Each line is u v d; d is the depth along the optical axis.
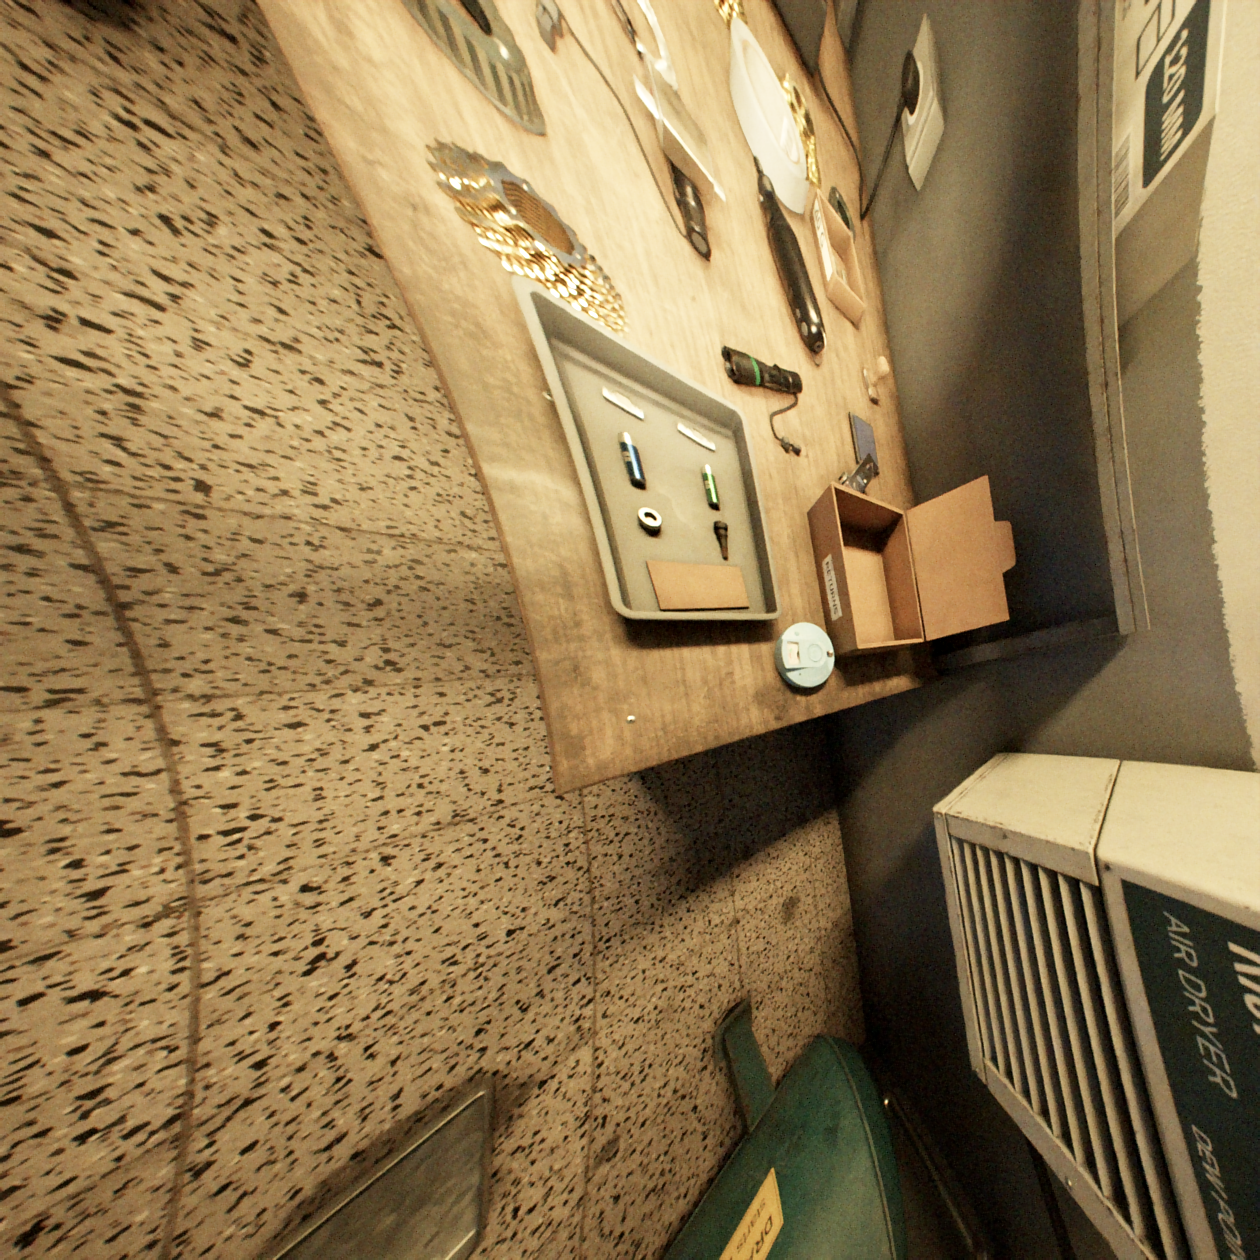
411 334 0.884
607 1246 0.948
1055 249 0.605
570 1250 0.911
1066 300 0.596
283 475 0.771
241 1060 0.711
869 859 1.326
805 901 1.332
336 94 0.354
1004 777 0.603
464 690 0.830
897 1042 1.303
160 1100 0.688
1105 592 0.590
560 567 0.366
